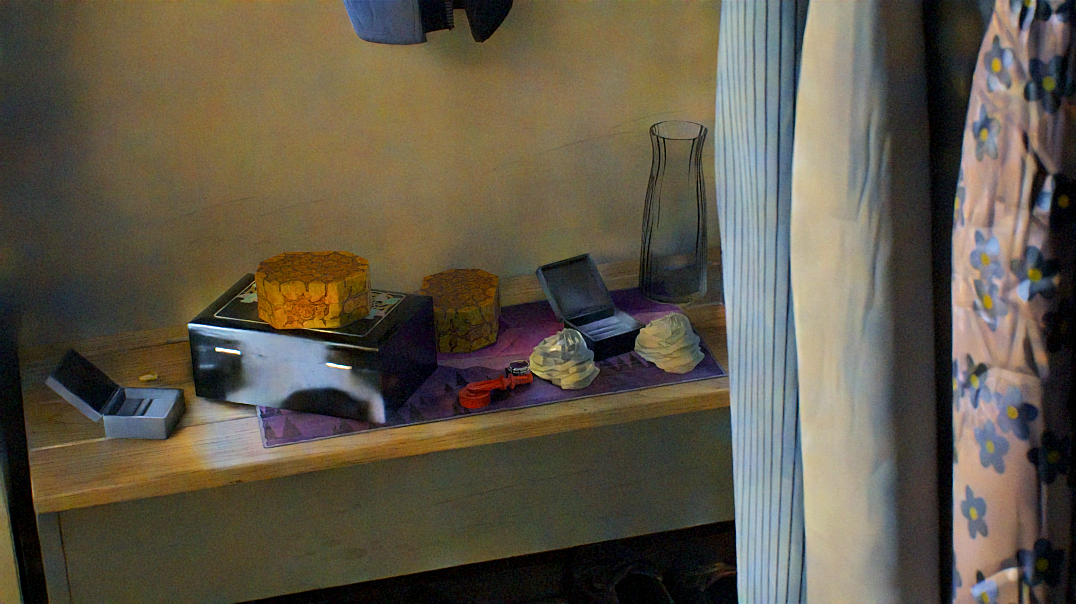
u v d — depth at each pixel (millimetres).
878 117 1037
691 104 2820
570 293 2671
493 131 2771
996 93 955
